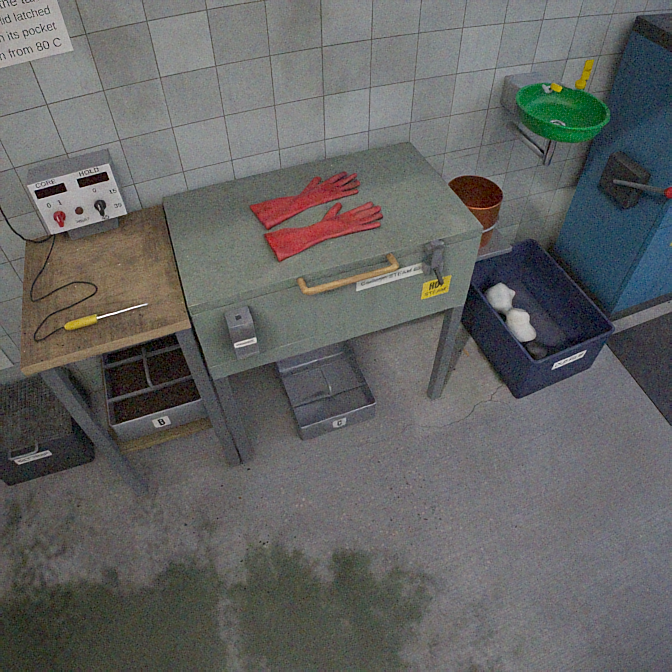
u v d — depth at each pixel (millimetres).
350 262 1323
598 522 1741
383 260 1361
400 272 1420
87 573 1652
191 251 1358
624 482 1830
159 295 1291
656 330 2271
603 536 1709
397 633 1541
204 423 1683
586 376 2130
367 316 1514
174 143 1462
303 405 2064
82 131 1333
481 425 1999
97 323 1237
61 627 1539
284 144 1596
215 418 1626
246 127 1508
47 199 1292
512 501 1804
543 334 2266
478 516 1774
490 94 1717
